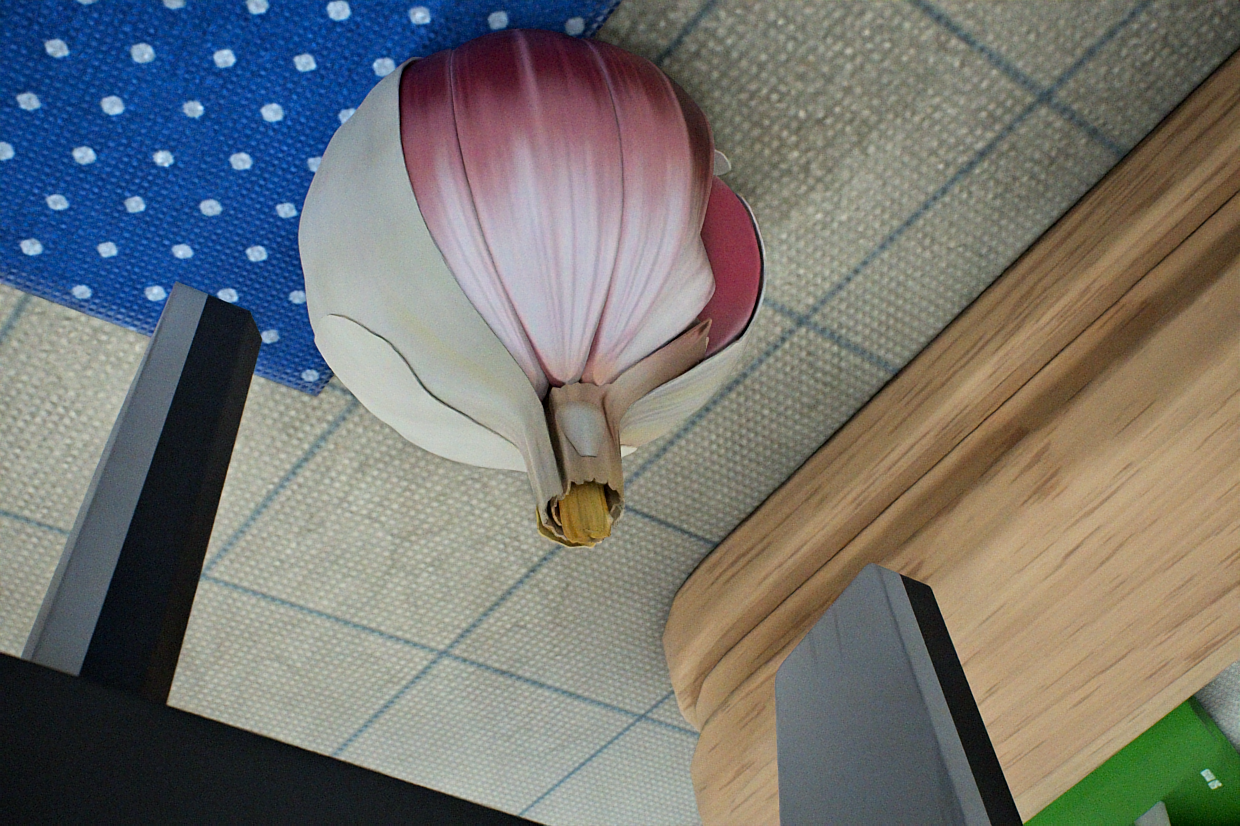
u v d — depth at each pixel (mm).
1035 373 240
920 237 238
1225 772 379
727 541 280
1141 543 228
